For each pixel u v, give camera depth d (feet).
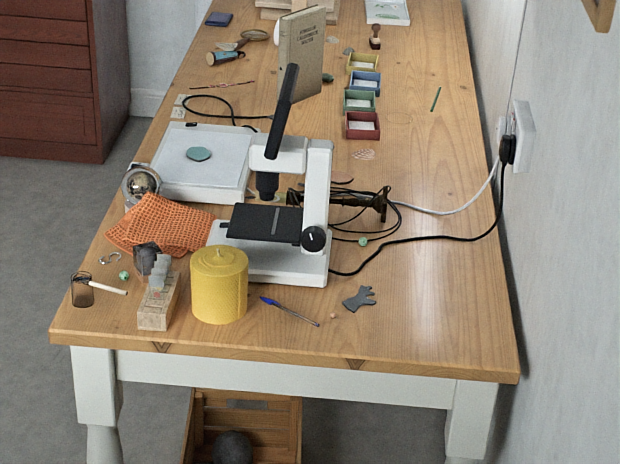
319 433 8.271
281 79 7.710
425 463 8.043
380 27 8.979
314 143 5.507
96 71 11.313
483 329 5.488
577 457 4.141
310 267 5.730
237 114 7.678
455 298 5.727
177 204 6.246
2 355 8.901
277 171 5.511
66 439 8.051
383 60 8.800
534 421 5.080
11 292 9.718
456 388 5.437
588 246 4.254
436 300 5.700
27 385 8.579
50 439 8.041
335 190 6.738
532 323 5.348
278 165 5.487
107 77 11.790
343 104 7.748
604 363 3.844
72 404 8.406
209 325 5.380
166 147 6.854
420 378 5.480
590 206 4.279
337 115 7.765
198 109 7.715
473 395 5.417
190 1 12.382
